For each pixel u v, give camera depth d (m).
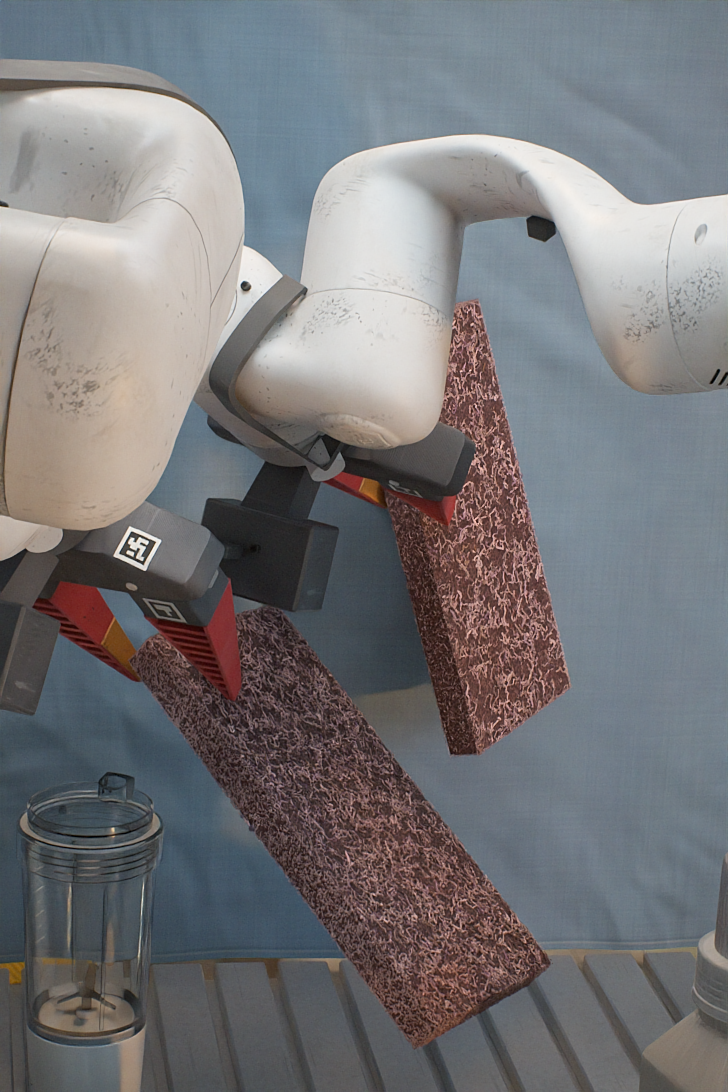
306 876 1.247
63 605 1.240
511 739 1.620
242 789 1.263
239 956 1.631
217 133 0.766
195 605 1.173
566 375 1.560
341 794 1.294
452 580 1.448
